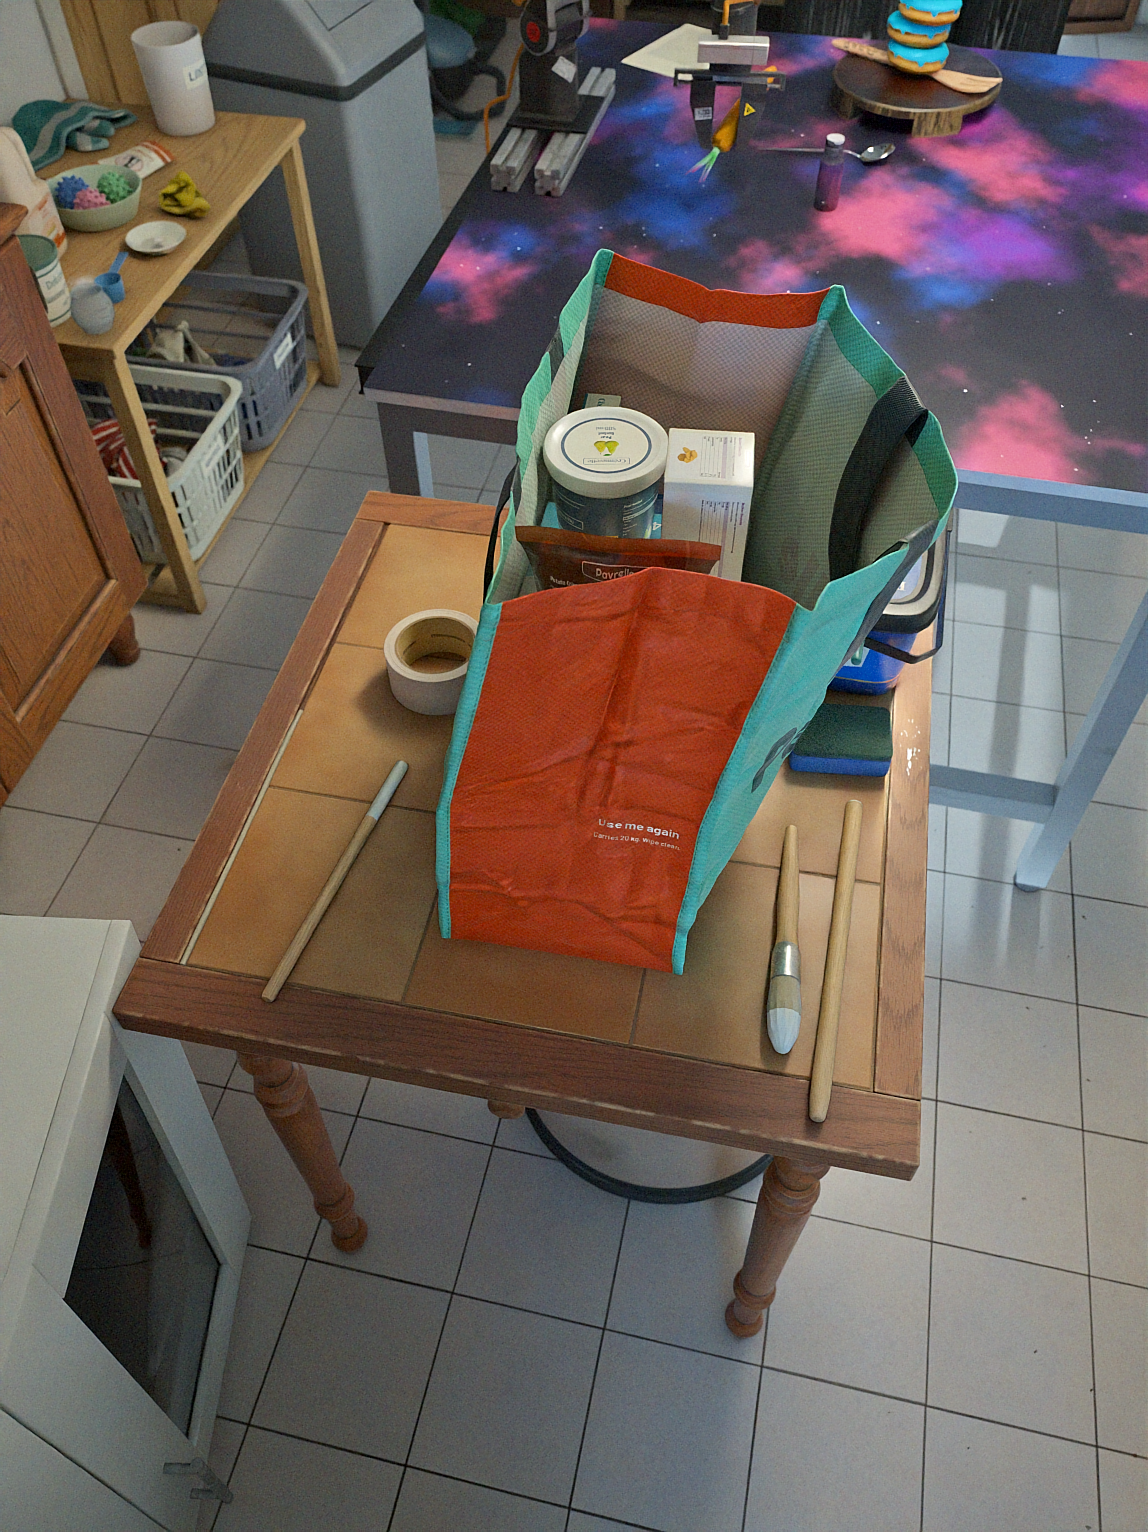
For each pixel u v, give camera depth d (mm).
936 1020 1825
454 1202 1661
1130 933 1917
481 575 1358
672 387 1048
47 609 1939
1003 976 1871
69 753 2182
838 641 843
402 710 1230
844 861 1088
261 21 2459
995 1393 1503
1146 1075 1765
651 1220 1642
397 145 2724
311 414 2831
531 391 892
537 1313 1569
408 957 1048
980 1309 1565
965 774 1840
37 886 2001
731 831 956
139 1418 1167
